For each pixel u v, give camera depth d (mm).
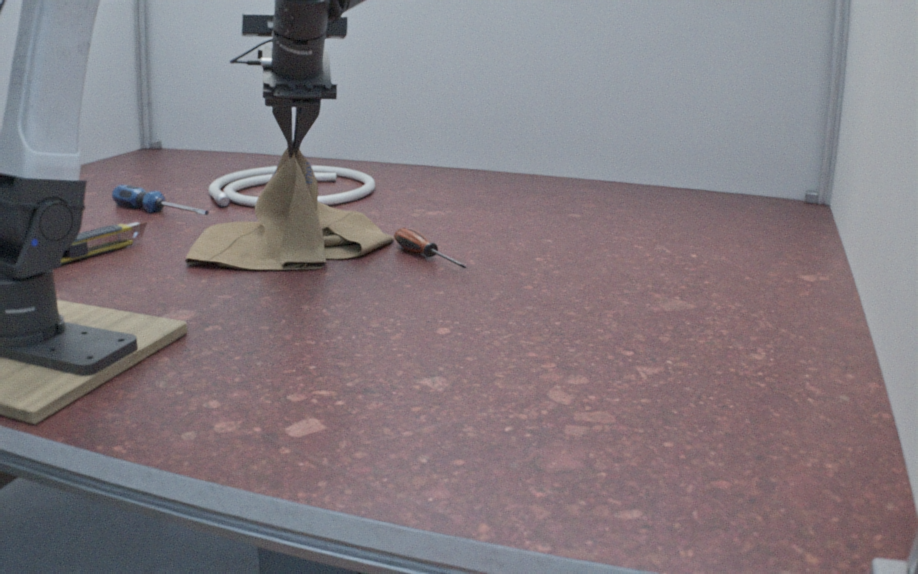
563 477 559
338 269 969
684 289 924
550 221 1188
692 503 528
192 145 1691
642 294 906
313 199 1039
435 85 1499
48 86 658
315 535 541
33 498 1397
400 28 1485
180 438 595
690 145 1395
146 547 1291
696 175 1407
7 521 1323
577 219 1202
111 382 677
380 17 1490
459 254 1032
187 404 646
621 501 531
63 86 670
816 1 1258
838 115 1285
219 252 992
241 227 1064
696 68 1353
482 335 791
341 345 763
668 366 730
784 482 549
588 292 910
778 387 690
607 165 1449
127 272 946
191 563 1260
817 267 1011
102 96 1575
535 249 1058
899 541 478
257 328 797
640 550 481
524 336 791
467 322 822
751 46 1314
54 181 673
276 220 1031
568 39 1403
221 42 1601
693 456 584
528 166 1493
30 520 1333
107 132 1606
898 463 567
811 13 1267
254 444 591
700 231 1157
